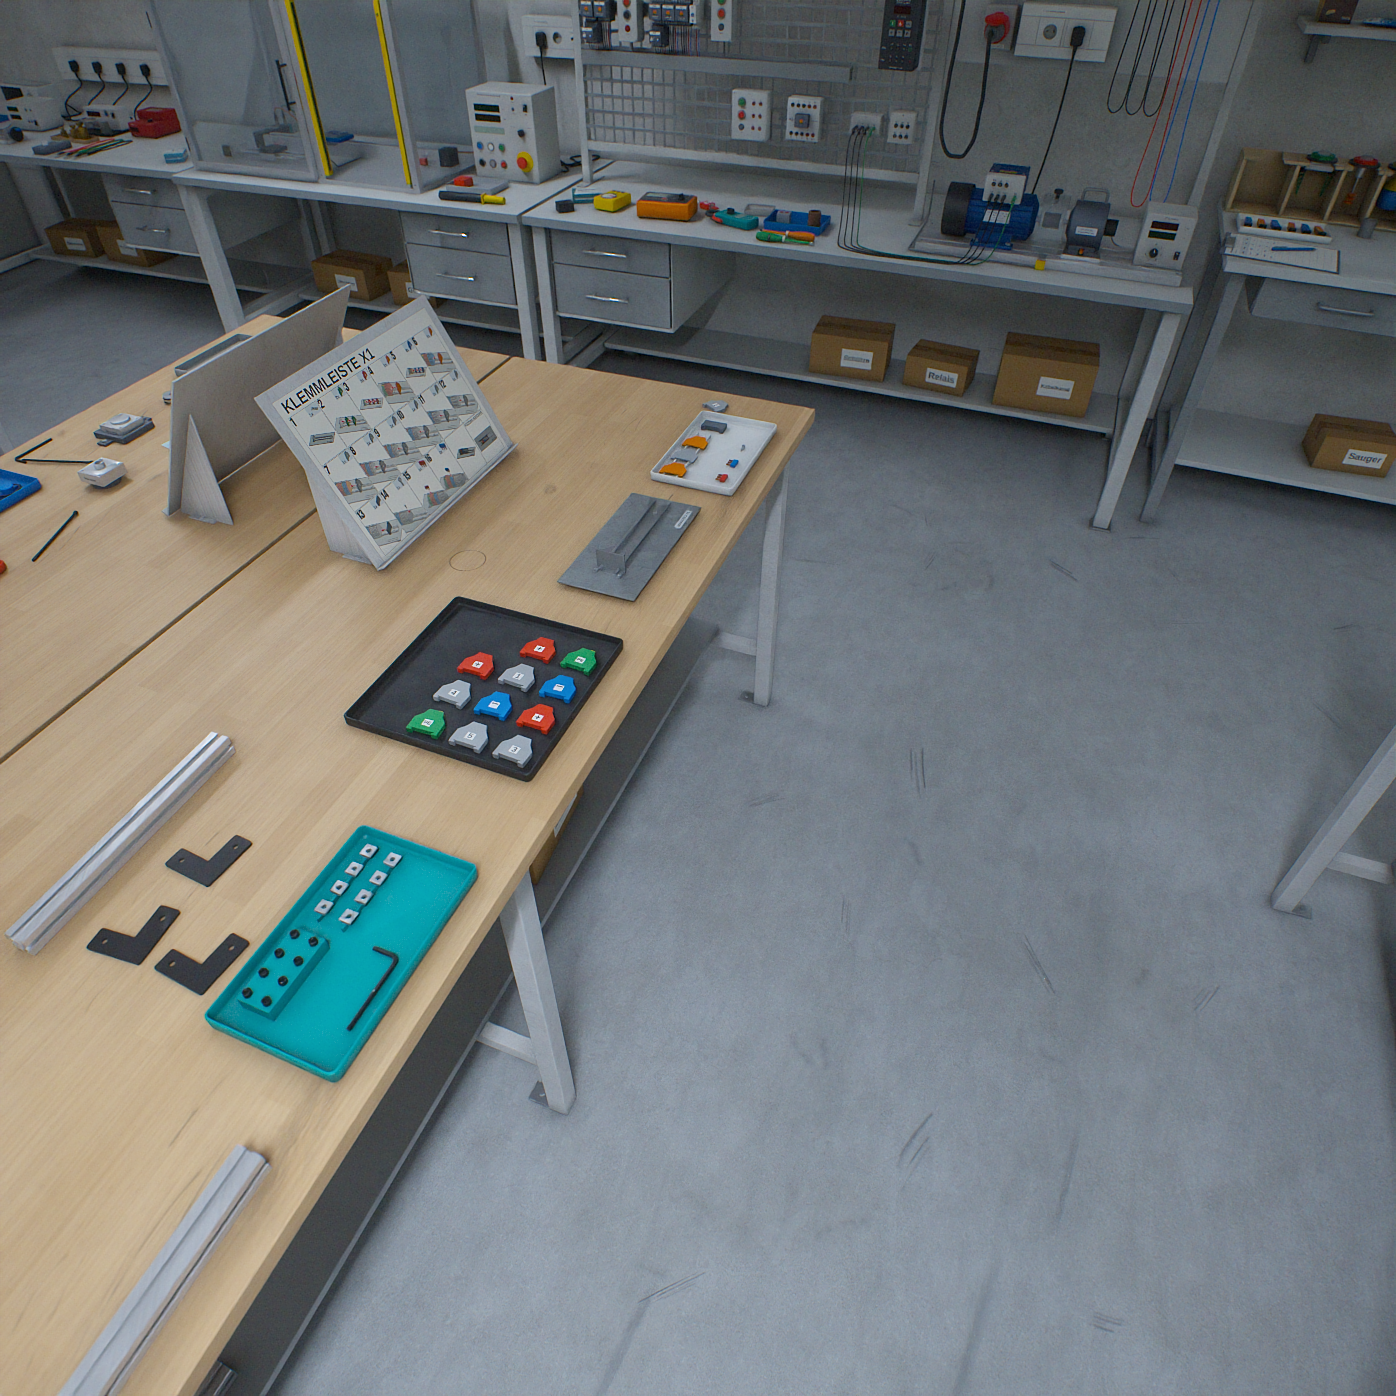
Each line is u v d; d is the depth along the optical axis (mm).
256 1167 849
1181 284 2747
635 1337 1489
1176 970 1971
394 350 1647
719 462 1837
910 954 2004
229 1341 1298
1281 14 2753
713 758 2425
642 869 2169
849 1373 1452
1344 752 2436
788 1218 1621
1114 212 3261
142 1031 973
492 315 4155
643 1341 1485
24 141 4147
